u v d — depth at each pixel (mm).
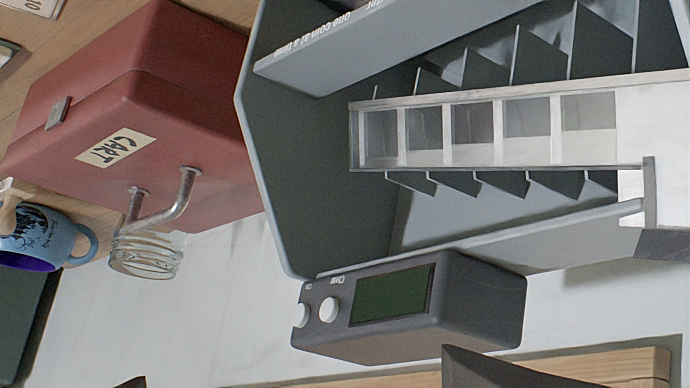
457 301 491
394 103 558
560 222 458
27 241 1093
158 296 1174
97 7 693
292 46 561
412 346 530
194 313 1091
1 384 1346
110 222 1170
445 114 534
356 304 529
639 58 457
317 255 591
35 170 768
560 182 523
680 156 417
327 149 616
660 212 424
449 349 194
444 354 196
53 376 1307
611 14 568
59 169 762
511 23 639
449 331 489
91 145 709
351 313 530
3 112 883
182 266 1160
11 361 1347
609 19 564
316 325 550
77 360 1271
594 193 523
